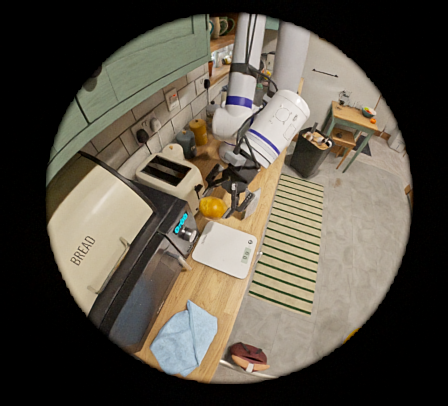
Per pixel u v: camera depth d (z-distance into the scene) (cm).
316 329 114.3
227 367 100.8
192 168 61.8
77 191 28.7
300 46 46.1
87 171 30.9
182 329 46.6
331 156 231.2
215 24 53.9
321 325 115.7
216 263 58.4
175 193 56.3
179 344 43.6
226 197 77.3
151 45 24.1
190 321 47.1
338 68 153.6
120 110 23.8
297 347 107.6
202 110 106.2
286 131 34.6
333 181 203.0
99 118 21.0
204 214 40.7
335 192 192.8
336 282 134.8
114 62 19.2
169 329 45.9
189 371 40.1
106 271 31.5
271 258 148.4
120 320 29.6
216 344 45.4
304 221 170.0
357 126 159.4
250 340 112.1
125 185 34.7
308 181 202.0
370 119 161.2
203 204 41.2
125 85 22.8
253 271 142.3
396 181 205.8
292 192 191.9
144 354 42.2
